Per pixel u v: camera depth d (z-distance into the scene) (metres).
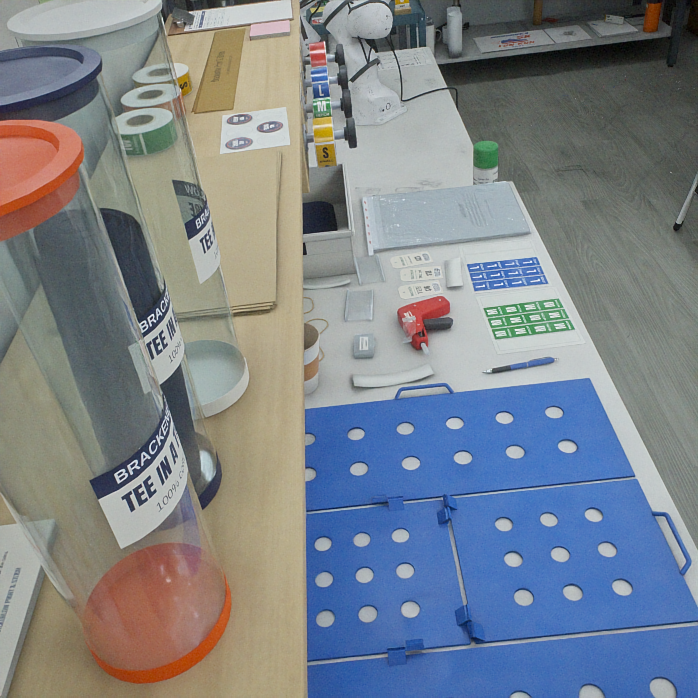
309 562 1.073
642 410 2.494
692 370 2.621
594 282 3.081
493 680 0.916
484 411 1.276
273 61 1.308
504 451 1.202
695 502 2.188
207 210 0.544
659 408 2.494
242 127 1.088
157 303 0.445
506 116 4.473
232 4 1.906
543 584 1.011
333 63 3.192
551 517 1.099
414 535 1.092
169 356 0.466
